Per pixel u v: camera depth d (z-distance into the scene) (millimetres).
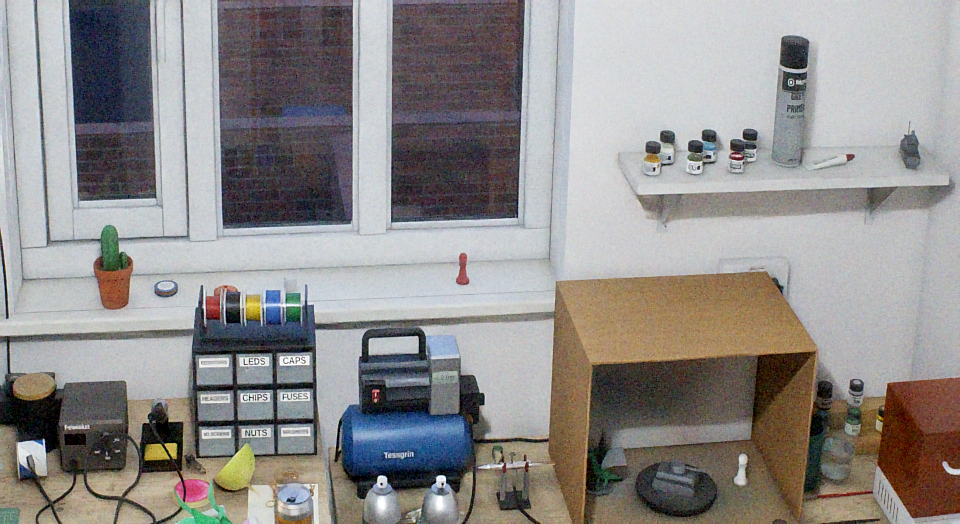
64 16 2933
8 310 2905
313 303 3006
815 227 3137
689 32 2969
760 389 3094
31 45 2914
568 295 2940
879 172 2976
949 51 3046
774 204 3107
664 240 3093
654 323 2851
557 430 3008
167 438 2869
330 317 2990
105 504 2689
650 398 3079
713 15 2966
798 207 3117
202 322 2802
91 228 3058
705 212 3088
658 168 2915
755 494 2976
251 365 2786
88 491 2721
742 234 3116
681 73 2992
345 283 3085
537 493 2975
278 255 3118
